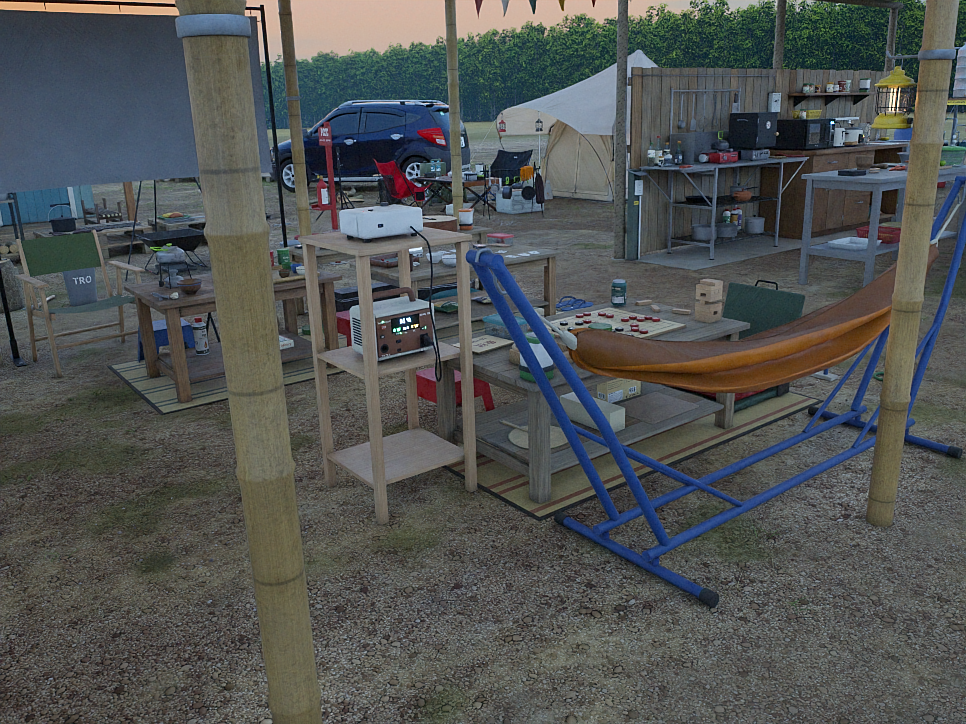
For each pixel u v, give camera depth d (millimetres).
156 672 2096
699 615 2265
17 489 3176
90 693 2022
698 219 8041
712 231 7286
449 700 1968
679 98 7492
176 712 1951
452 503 2962
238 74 1088
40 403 4154
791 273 6709
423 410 3892
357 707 1953
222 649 2182
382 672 2075
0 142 4663
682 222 7901
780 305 3950
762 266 7028
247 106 1109
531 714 1913
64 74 4785
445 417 3319
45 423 3873
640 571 2490
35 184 4822
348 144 14461
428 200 11934
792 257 7393
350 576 2513
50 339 4499
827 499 2897
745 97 8073
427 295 6114
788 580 2415
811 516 2783
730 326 3394
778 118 8477
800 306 3873
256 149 1139
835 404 3798
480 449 3228
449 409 3322
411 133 14094
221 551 2679
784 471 3129
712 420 3642
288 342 4564
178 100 5213
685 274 6793
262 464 1242
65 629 2284
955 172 6261
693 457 3281
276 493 1263
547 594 2388
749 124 7547
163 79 5128
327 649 2171
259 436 1228
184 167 5329
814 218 8239
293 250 5593
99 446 3578
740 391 2554
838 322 2890
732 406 3535
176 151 5275
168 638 2234
